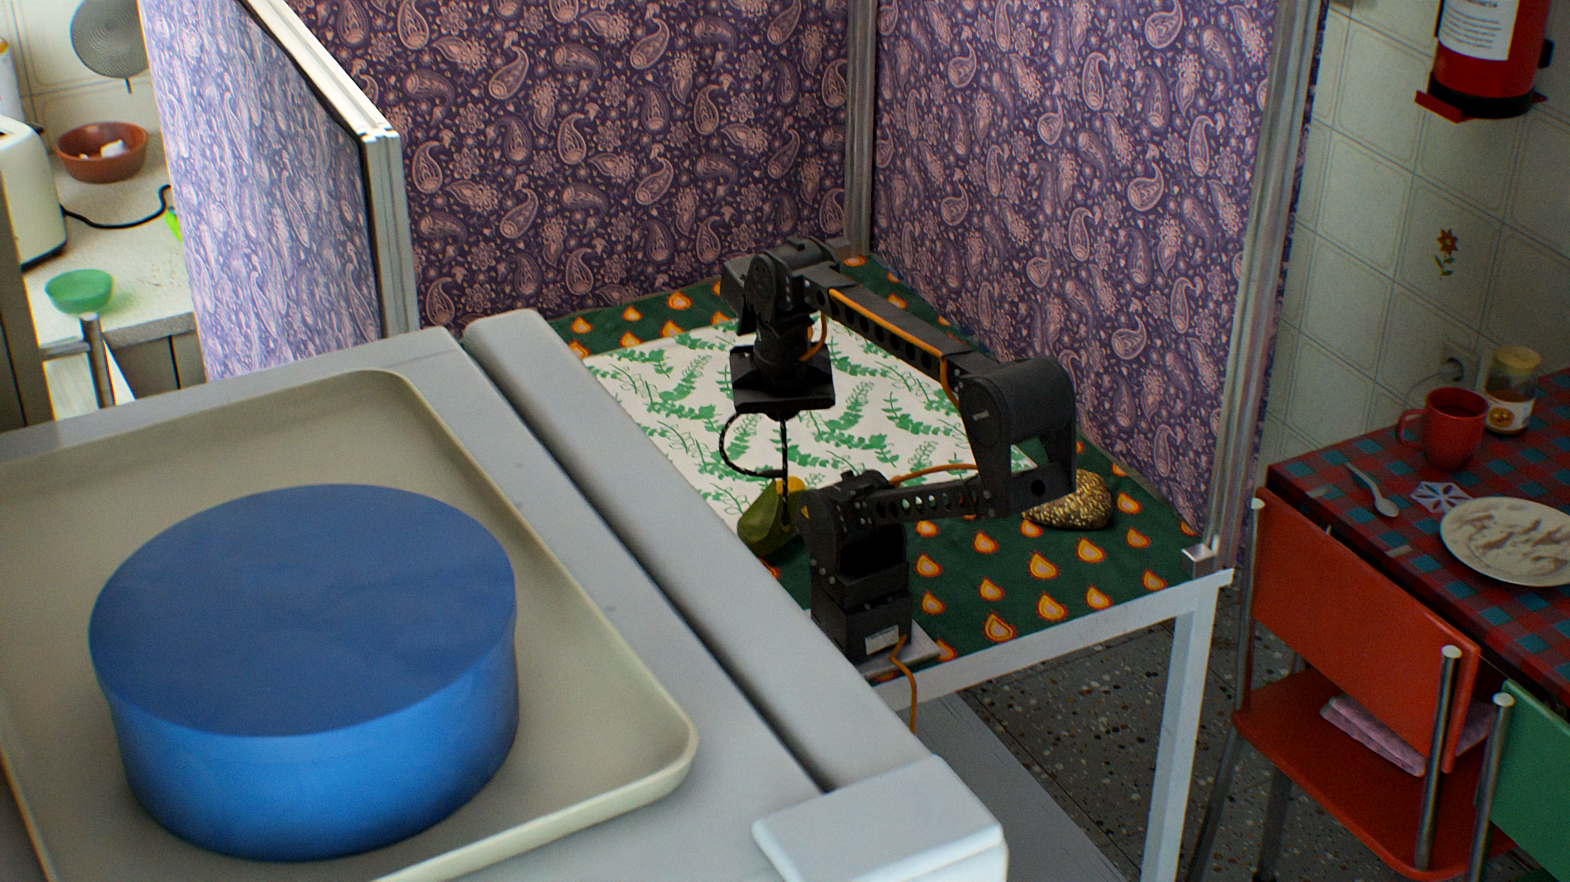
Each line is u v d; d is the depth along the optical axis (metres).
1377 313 3.587
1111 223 2.524
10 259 1.240
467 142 2.762
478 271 2.868
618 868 0.944
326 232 1.858
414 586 0.984
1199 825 3.285
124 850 0.947
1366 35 3.435
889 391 2.793
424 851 0.947
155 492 1.189
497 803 0.973
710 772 0.998
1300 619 2.630
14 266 1.243
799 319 2.252
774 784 0.991
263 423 1.247
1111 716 3.505
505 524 1.152
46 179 2.906
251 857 0.939
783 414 2.388
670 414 2.745
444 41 2.677
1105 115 2.488
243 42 1.941
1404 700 2.494
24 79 3.185
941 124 2.835
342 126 1.750
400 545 1.012
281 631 0.956
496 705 0.972
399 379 1.263
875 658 2.303
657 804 0.980
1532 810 2.329
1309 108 2.148
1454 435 2.727
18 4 3.125
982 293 2.868
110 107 3.269
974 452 1.938
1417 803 2.674
